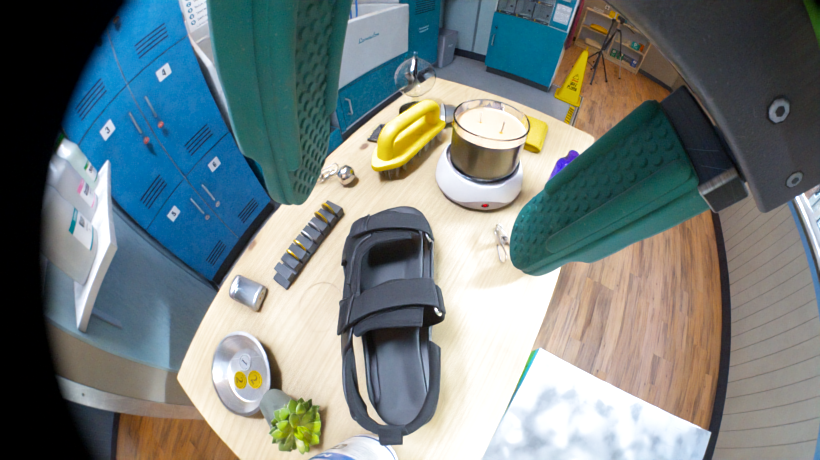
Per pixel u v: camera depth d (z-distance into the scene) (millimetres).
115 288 175
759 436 579
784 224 924
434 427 255
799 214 774
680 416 1057
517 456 349
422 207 384
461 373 288
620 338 1260
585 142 519
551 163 465
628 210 54
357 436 219
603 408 395
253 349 252
